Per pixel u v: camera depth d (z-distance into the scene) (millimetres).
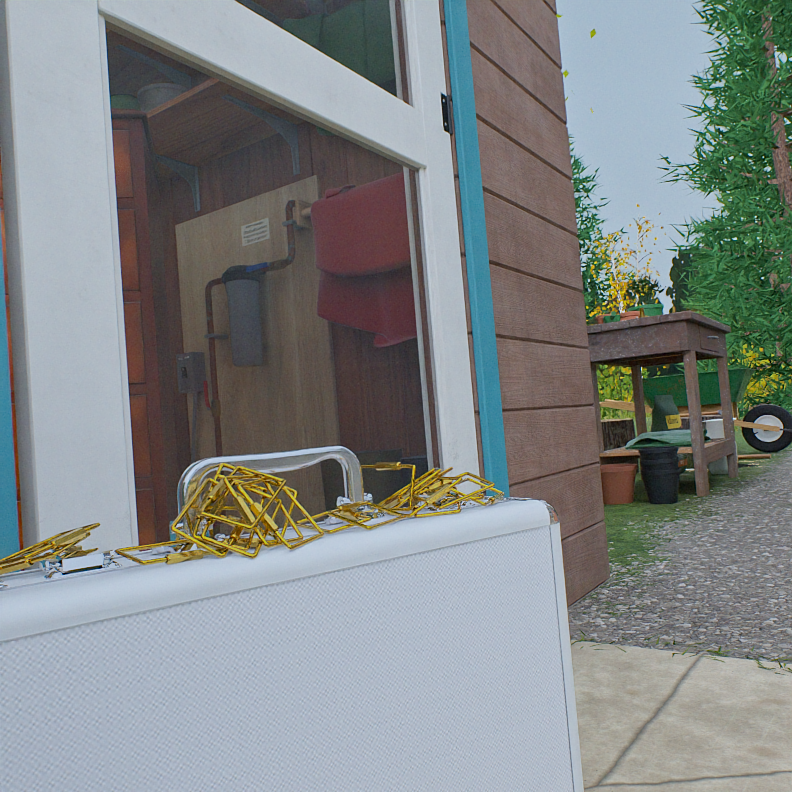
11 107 640
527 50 1679
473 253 1315
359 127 1086
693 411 3268
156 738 351
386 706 429
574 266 1809
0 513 576
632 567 1914
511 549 499
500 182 1482
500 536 494
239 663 379
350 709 415
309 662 402
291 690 395
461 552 473
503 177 1497
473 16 1448
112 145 731
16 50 646
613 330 3438
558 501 1580
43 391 638
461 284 1311
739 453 5613
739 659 1181
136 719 347
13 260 640
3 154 649
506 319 1444
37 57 663
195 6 832
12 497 585
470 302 1313
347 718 413
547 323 1624
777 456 5069
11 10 646
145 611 353
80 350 671
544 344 1606
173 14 803
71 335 665
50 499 634
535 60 1717
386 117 1152
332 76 1041
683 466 4391
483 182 1415
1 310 592
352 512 478
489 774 471
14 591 343
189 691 362
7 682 317
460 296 1303
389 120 1159
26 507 632
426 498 528
